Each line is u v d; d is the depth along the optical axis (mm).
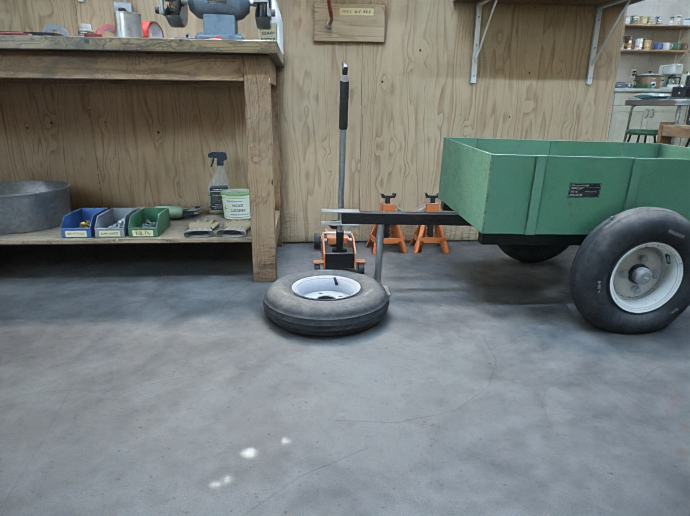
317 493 893
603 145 2020
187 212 2159
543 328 1569
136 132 2289
